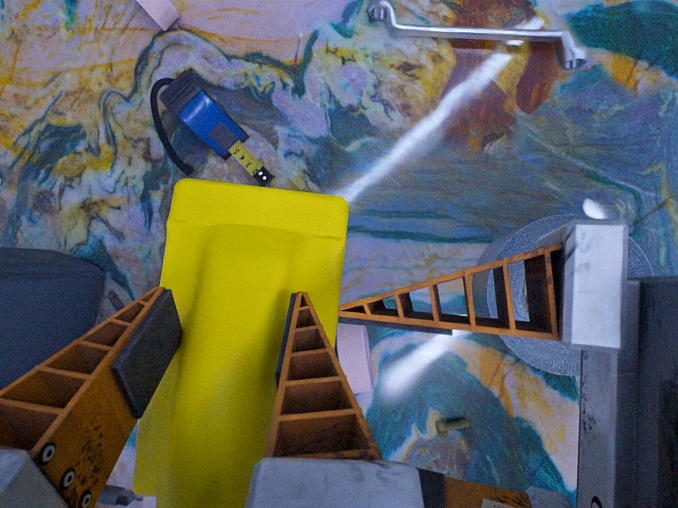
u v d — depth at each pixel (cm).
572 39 34.4
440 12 37.8
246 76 39.6
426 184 37.5
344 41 38.6
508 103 36.9
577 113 36.3
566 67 36.1
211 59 40.0
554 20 36.7
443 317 10.5
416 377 37.2
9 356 31.0
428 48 37.8
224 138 36.4
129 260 40.4
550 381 36.0
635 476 8.1
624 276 7.9
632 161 35.7
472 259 36.9
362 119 38.3
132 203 40.5
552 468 35.8
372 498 5.9
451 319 10.1
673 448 6.6
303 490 6.0
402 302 10.2
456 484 11.0
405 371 37.3
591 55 36.3
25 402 7.7
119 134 40.8
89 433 8.2
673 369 6.9
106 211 40.8
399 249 37.6
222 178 39.6
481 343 36.7
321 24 38.9
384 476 6.2
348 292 38.0
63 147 41.4
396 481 6.2
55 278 33.3
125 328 10.0
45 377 8.6
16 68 42.2
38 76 41.9
